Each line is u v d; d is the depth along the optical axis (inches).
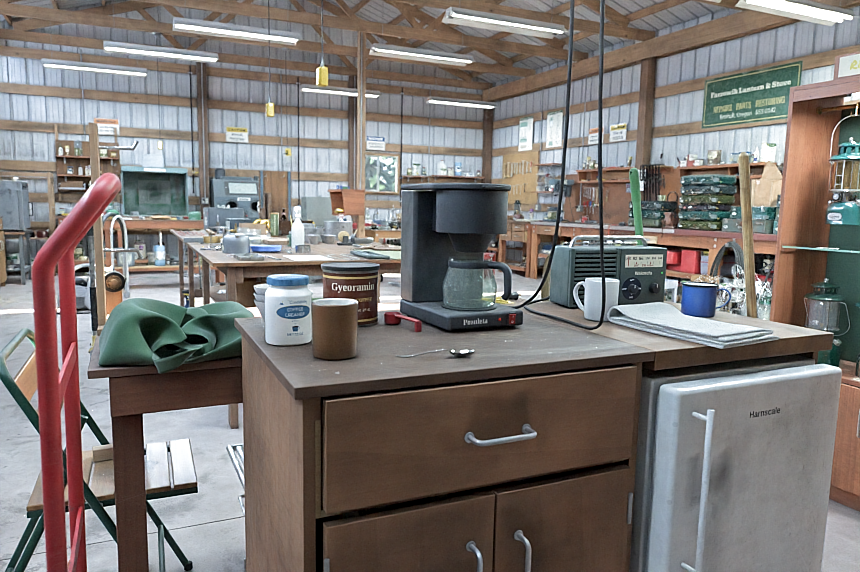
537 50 378.68
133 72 338.20
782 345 53.72
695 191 293.54
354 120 452.63
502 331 54.05
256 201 437.15
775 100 281.51
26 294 304.22
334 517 59.01
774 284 110.07
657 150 347.51
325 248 169.31
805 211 110.48
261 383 49.60
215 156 424.57
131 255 324.86
